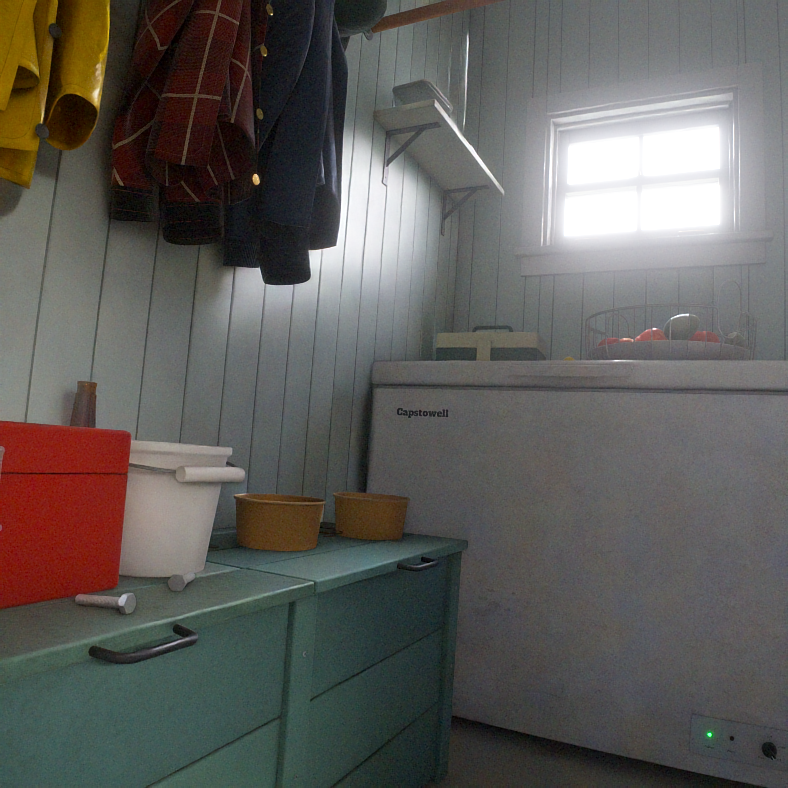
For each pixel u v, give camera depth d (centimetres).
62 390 88.9
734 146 187.1
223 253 115.2
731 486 122.7
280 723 74.8
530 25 221.1
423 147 182.7
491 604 141.1
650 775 125.2
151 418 103.6
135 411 100.7
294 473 139.8
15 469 55.1
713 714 119.3
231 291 120.5
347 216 157.7
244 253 113.9
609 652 129.1
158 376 104.8
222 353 118.5
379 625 97.3
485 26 229.0
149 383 103.1
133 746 55.2
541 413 141.0
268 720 72.8
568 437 137.8
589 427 136.1
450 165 193.1
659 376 130.5
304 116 112.3
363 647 92.8
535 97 215.6
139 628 53.3
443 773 119.8
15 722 45.3
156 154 86.7
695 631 122.5
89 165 91.7
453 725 145.5
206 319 114.5
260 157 116.5
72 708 49.7
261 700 71.6
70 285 89.6
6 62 61.5
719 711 118.9
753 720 116.1
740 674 118.1
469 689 141.1
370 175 167.6
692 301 188.0
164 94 89.2
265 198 109.8
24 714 45.9
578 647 131.9
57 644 46.8
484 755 131.1
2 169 71.8
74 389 90.7
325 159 116.9
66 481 59.8
